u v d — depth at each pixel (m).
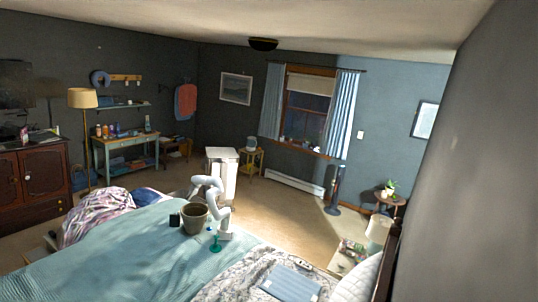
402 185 3.932
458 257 0.365
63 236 2.218
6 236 2.943
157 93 4.997
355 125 4.139
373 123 3.992
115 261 1.957
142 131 4.688
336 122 4.111
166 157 5.234
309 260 3.133
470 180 0.426
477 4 0.792
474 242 0.319
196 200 3.687
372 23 1.283
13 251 2.753
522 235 0.212
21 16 3.147
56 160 3.177
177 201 2.836
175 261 2.023
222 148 3.970
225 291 1.779
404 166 3.870
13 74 3.134
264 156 5.177
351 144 4.226
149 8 1.674
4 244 2.829
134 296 1.703
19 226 3.031
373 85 3.896
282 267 2.034
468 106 0.662
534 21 0.345
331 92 4.259
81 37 3.721
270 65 4.541
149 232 2.306
